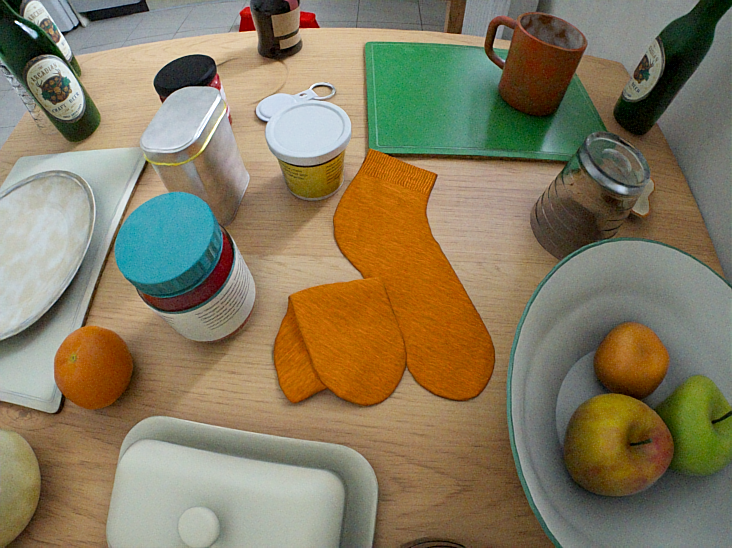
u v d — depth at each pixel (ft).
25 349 0.955
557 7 2.343
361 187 1.216
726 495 0.716
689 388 0.742
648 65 1.137
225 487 0.673
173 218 0.753
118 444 0.879
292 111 1.080
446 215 1.183
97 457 0.860
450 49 1.551
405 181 1.229
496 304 1.057
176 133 0.876
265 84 1.462
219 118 0.952
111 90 1.498
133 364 0.972
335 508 0.689
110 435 0.887
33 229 1.125
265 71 1.503
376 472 0.872
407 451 0.893
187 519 0.589
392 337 0.995
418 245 1.127
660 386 0.930
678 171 1.315
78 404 0.815
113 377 0.839
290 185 1.161
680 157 1.365
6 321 0.953
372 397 0.936
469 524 0.818
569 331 0.942
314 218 1.174
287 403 0.940
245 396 0.945
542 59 1.144
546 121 1.359
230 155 1.073
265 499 0.666
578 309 0.942
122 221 1.173
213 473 0.689
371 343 0.979
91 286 1.050
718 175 1.160
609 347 0.864
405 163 1.259
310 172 1.067
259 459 0.817
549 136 1.323
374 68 1.473
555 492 0.762
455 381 0.959
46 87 1.080
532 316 0.810
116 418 0.907
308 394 0.926
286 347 0.987
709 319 0.867
